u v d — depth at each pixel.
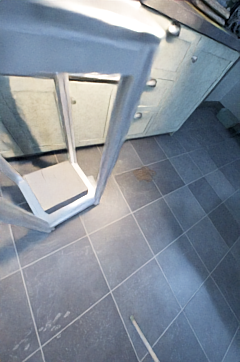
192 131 1.956
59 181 0.709
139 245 0.953
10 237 0.727
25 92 0.562
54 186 0.689
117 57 0.165
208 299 0.955
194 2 0.718
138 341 0.723
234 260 1.188
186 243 1.094
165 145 1.579
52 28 0.115
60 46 0.124
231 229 1.346
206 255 1.110
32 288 0.671
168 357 0.737
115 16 0.133
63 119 0.572
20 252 0.715
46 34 0.113
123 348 0.690
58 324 0.648
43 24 0.106
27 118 0.662
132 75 0.201
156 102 1.000
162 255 0.979
